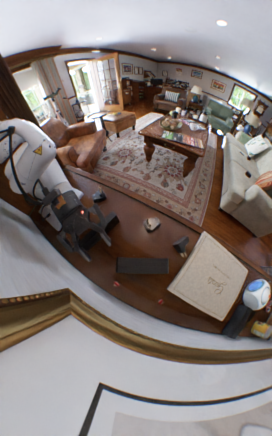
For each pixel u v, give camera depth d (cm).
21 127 7.8
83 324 11.2
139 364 6.9
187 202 128.5
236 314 24.9
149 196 132.5
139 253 39.7
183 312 31.4
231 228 115.7
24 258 17.6
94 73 115.5
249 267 33.7
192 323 29.1
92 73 115.3
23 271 13.9
